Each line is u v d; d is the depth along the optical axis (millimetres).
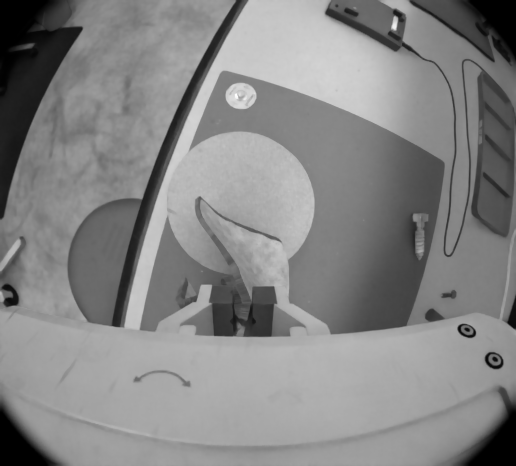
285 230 301
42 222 1015
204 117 312
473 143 353
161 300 312
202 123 312
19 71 954
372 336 77
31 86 974
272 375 63
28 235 1006
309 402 55
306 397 56
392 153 334
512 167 346
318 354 71
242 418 51
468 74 353
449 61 348
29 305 1009
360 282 333
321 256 327
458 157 349
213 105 313
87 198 1038
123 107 1043
